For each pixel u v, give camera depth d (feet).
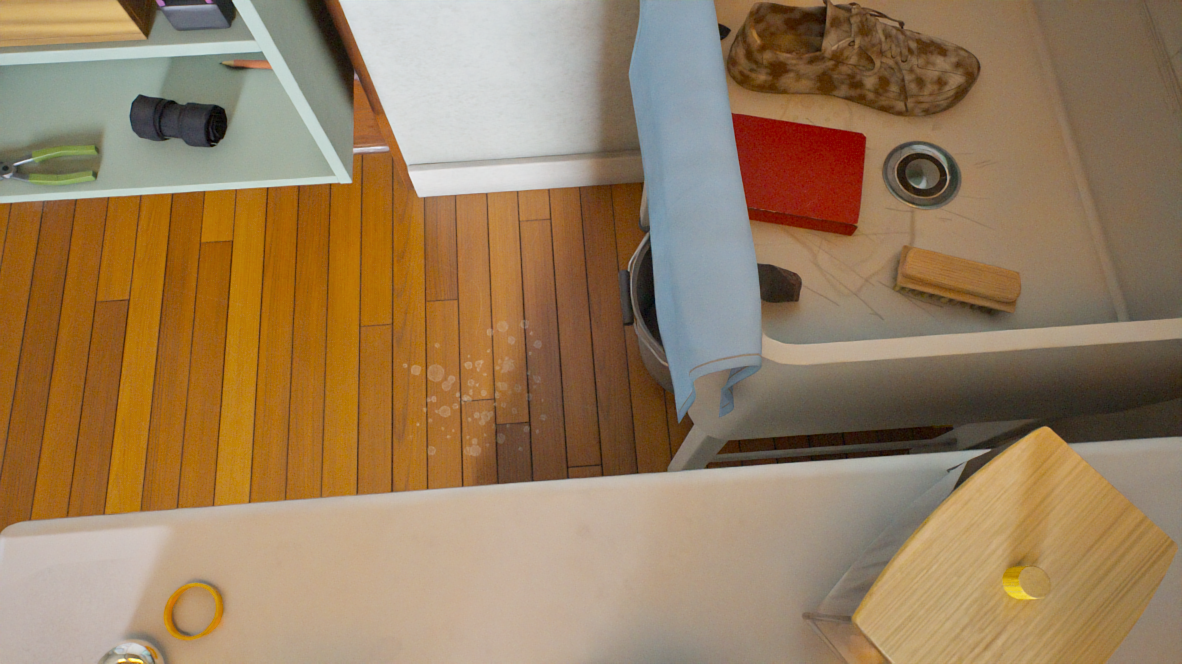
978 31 3.001
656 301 1.928
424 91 3.904
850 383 1.708
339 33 3.480
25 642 0.981
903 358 1.488
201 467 4.283
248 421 4.360
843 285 2.683
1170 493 1.029
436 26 3.479
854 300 2.665
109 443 4.327
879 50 2.717
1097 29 2.707
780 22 2.845
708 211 1.535
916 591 0.771
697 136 1.590
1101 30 2.689
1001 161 2.827
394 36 3.521
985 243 2.728
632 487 1.036
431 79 3.820
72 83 3.925
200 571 1.005
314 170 3.769
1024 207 2.770
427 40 3.560
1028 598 0.749
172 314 4.559
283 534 1.018
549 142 4.413
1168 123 2.438
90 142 3.821
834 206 2.679
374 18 3.408
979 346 1.486
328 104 3.497
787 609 0.986
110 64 3.959
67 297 4.595
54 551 1.014
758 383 1.687
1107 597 0.768
